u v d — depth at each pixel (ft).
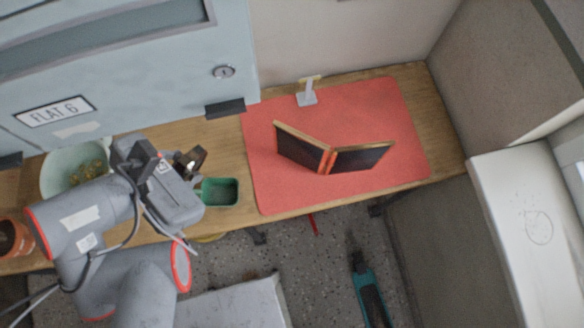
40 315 4.522
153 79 1.106
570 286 1.869
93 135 1.350
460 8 2.300
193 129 2.734
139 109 1.260
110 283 1.333
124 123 1.329
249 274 4.822
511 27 1.859
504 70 2.026
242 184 2.586
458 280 3.211
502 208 2.044
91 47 0.890
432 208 3.520
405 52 2.822
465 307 3.142
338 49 2.571
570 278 1.887
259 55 2.417
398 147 2.687
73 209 1.285
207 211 2.512
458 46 2.456
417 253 4.164
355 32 2.405
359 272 4.620
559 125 1.956
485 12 2.051
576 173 1.990
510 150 2.180
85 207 1.324
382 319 4.423
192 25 0.913
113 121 1.290
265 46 2.332
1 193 2.516
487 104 2.285
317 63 2.698
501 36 1.968
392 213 4.810
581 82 1.461
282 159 2.641
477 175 2.122
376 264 4.902
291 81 2.877
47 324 4.483
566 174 2.082
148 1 0.785
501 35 1.966
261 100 2.811
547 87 1.702
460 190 2.897
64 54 0.883
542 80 1.727
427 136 2.739
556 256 1.936
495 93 2.171
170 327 1.207
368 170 2.615
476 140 2.514
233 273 4.837
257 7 1.948
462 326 3.255
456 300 3.314
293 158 2.537
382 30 2.448
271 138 2.698
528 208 2.044
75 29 0.803
